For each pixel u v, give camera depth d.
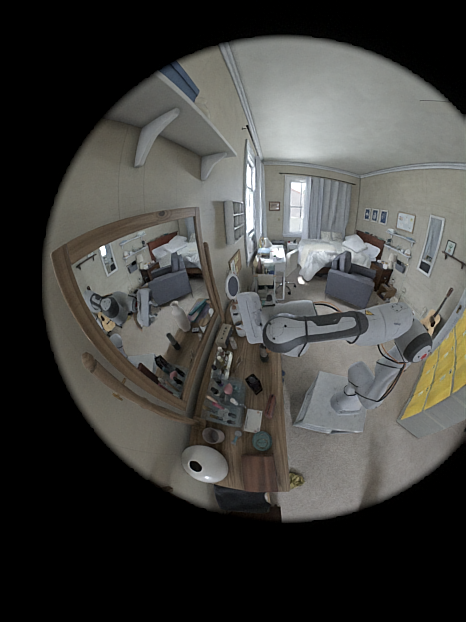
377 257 3.184
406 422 0.471
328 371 1.365
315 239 3.923
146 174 0.213
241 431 0.351
